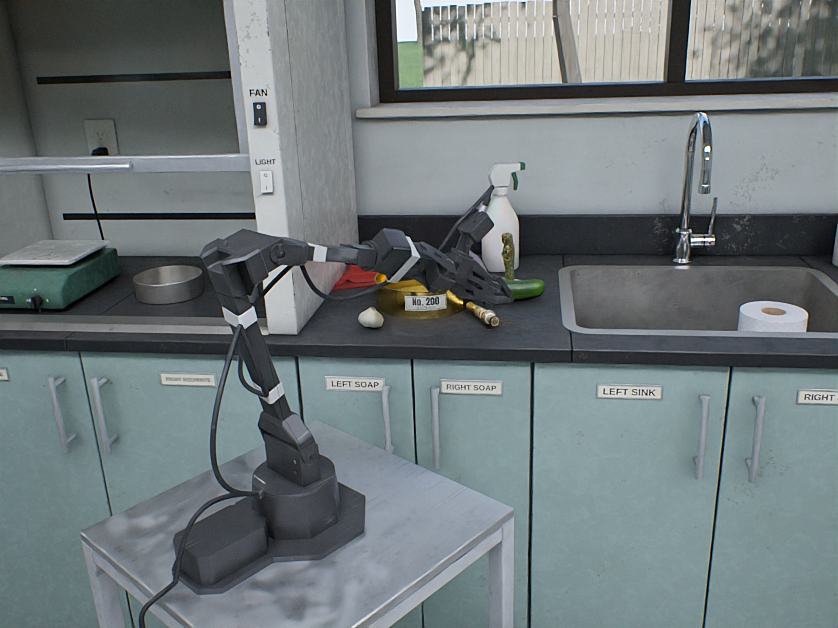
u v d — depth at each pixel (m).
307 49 1.566
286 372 1.541
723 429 1.454
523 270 1.886
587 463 1.517
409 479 1.309
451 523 1.190
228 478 1.333
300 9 1.516
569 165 1.943
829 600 1.544
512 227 1.847
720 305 1.865
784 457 1.455
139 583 1.091
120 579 1.143
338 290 1.794
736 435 1.454
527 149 1.944
